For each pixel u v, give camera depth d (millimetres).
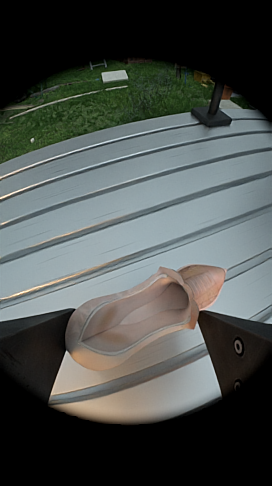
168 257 169
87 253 176
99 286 160
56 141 1626
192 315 97
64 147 262
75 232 190
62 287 173
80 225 192
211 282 143
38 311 151
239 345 59
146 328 111
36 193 219
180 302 143
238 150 241
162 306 136
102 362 82
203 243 174
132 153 244
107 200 206
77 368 129
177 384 120
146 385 121
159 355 131
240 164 226
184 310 118
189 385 119
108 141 263
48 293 159
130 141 258
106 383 132
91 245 180
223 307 145
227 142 251
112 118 1750
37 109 2120
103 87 2232
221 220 185
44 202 211
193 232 181
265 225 179
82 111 1934
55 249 180
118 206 201
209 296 142
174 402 113
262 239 172
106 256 173
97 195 222
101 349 88
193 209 194
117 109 1896
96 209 201
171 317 118
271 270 156
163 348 133
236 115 296
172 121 283
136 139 260
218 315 88
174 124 278
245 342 56
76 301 154
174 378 122
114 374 126
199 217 188
